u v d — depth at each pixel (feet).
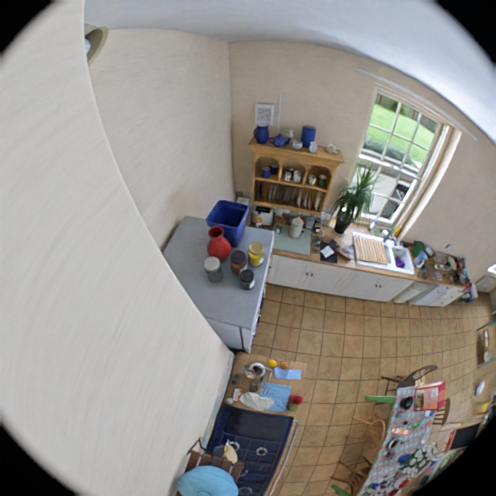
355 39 1.512
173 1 0.630
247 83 4.375
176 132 2.957
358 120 4.281
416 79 2.246
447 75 0.737
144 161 2.411
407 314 7.648
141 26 1.043
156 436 0.668
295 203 6.968
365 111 3.977
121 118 1.710
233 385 4.244
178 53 2.055
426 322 7.057
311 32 1.843
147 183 2.618
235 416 3.636
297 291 9.130
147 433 0.580
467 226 4.730
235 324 2.460
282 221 8.060
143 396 0.604
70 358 0.277
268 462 2.595
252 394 4.025
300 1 0.708
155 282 0.691
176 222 3.767
